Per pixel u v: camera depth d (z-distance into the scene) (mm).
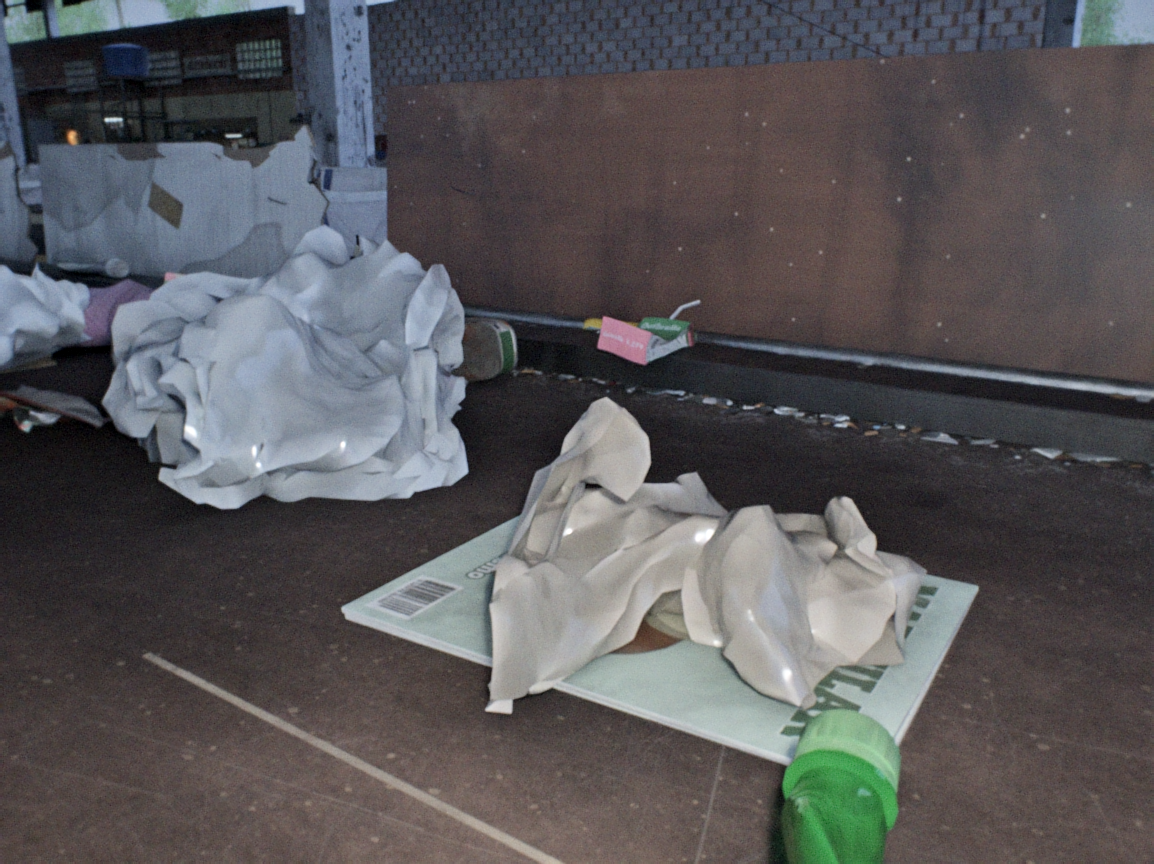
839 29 14122
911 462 759
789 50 14616
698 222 1071
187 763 385
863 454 779
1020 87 866
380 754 391
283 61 21176
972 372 900
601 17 16358
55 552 591
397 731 406
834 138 969
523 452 787
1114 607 516
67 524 635
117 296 1193
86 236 1813
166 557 583
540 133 1177
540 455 779
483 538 596
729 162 1038
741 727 398
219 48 22335
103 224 1773
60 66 26375
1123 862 330
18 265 1817
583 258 1168
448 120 1258
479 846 339
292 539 610
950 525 630
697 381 967
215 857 334
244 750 394
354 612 501
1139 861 331
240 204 1534
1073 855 334
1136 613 509
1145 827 348
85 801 363
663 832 346
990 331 912
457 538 611
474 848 338
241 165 1518
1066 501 673
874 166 951
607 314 1161
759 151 1017
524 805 360
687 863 330
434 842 341
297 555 585
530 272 1218
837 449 793
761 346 1021
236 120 22476
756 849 337
